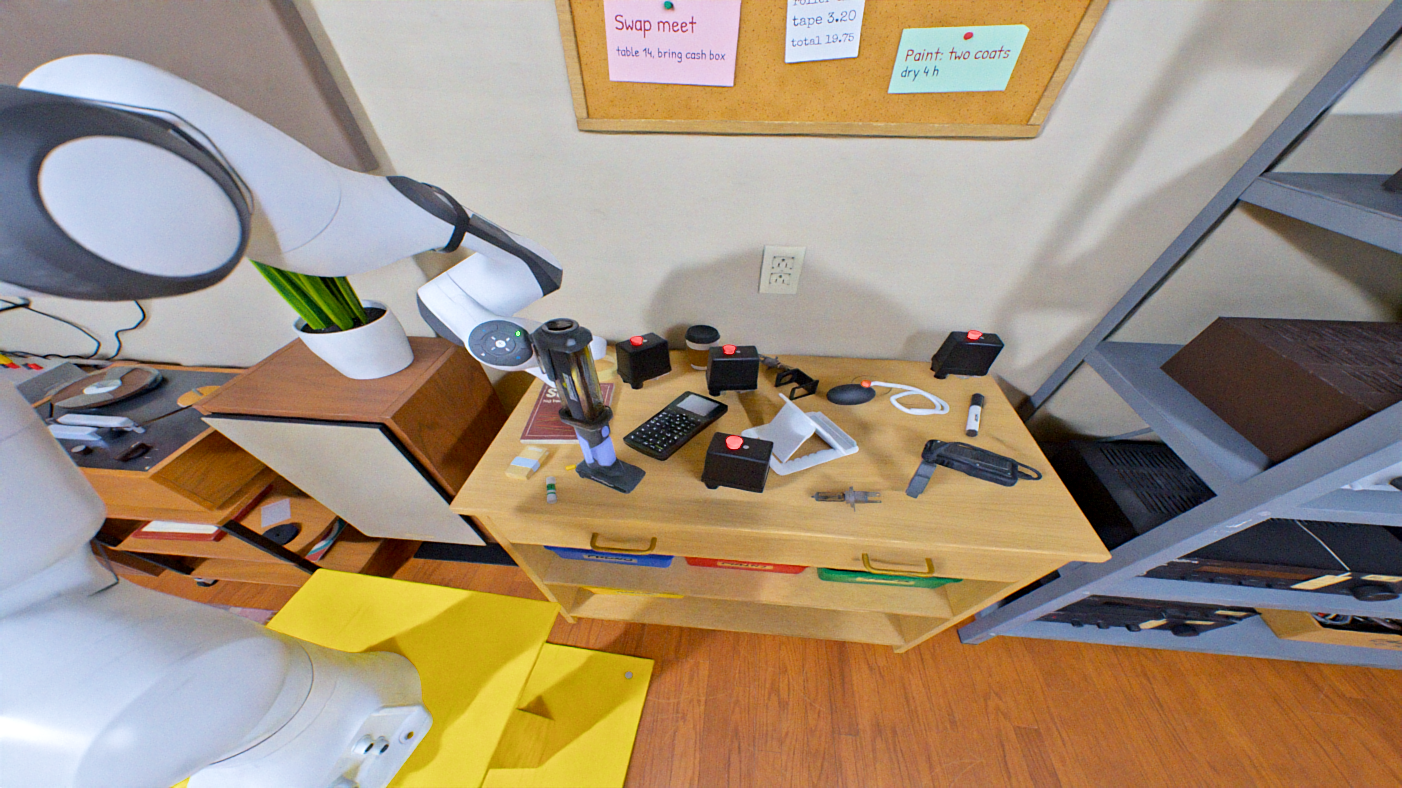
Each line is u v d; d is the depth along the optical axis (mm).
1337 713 1097
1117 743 1050
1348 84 559
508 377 1174
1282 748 1043
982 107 617
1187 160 654
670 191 755
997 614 1082
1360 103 587
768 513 667
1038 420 1126
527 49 619
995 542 629
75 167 175
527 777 992
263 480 994
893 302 890
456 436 977
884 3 544
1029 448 773
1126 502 870
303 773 402
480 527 1142
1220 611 1001
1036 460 752
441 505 1012
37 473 219
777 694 1127
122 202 185
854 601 947
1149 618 1049
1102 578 802
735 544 718
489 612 598
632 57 604
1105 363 843
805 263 839
